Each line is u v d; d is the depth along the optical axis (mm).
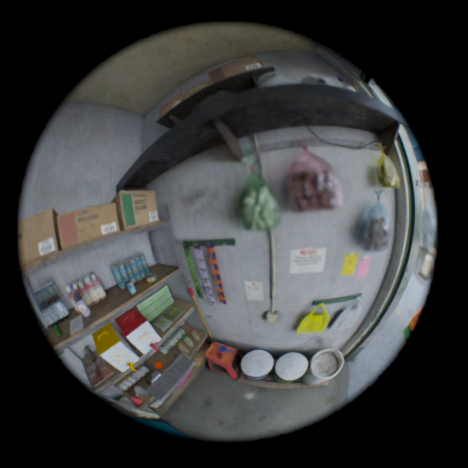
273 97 203
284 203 552
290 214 552
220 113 285
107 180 644
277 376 494
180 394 401
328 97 121
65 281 255
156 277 768
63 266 268
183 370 531
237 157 546
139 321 527
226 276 802
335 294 505
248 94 226
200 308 1043
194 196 757
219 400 395
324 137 363
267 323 764
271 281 675
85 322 206
